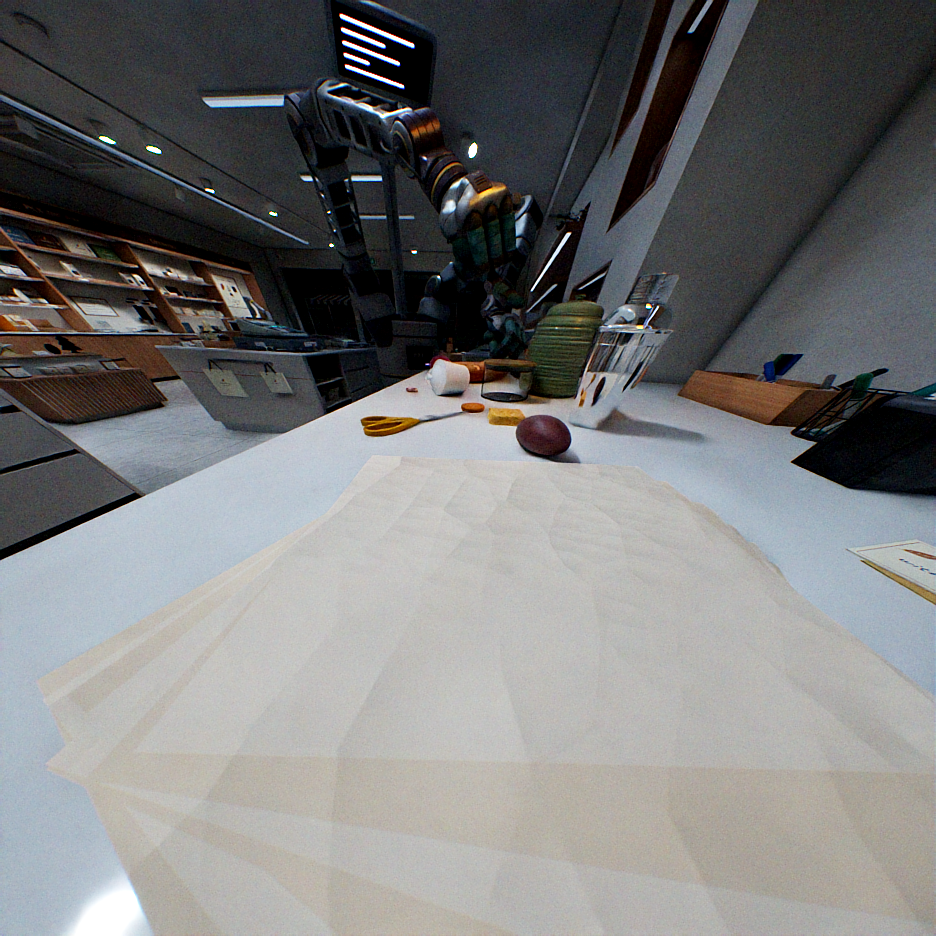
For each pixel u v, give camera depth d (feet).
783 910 0.200
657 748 0.275
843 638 0.388
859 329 1.611
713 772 0.263
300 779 0.248
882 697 0.323
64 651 0.342
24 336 8.998
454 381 1.713
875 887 0.210
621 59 4.497
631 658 0.353
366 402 1.585
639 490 0.755
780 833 0.231
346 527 0.561
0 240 8.658
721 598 0.441
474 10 4.366
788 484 0.850
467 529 0.574
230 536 0.539
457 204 1.399
